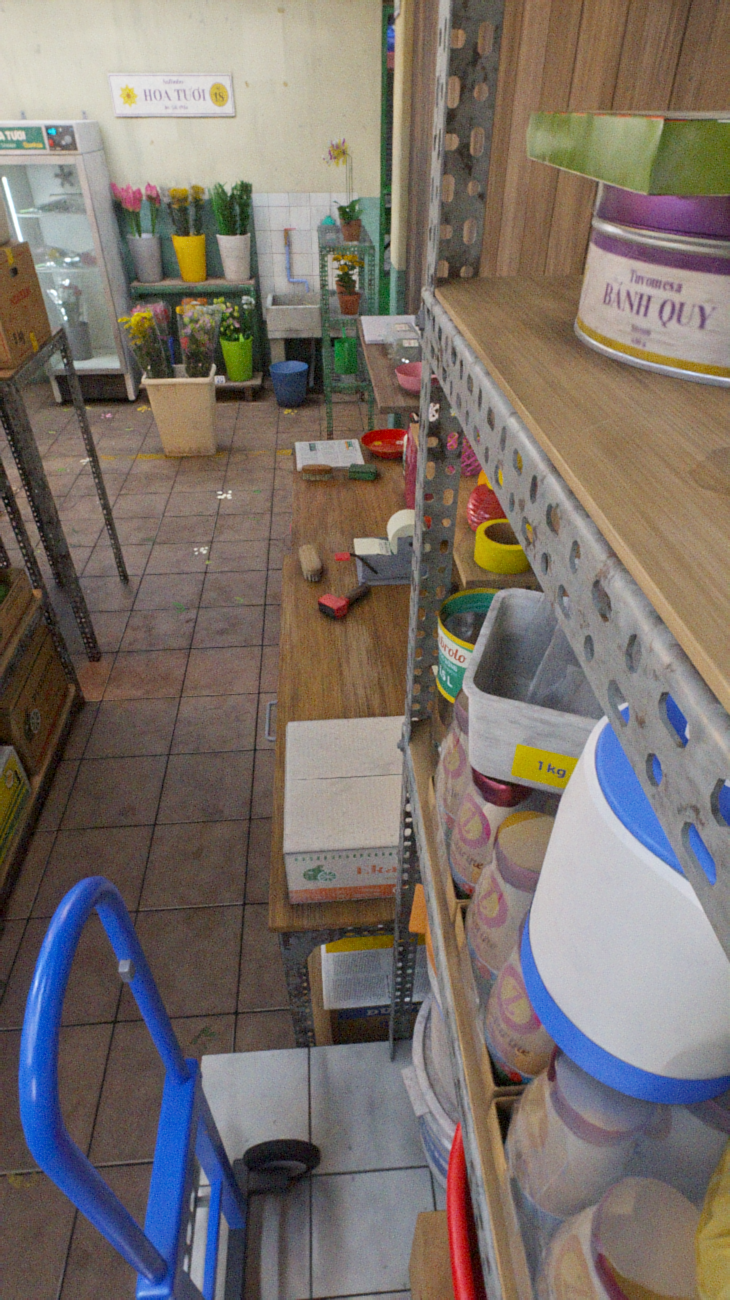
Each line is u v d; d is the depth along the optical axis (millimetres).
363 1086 1235
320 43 4453
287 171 4864
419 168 2328
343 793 1075
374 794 1073
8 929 1898
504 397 308
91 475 4216
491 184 1440
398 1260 1050
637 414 274
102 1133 1521
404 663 1541
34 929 1898
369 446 2587
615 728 196
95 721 2536
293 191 4940
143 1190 1441
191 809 2219
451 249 482
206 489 4060
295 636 1620
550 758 446
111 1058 1640
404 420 3025
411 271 2615
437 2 1904
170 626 2997
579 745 430
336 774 1104
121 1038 1675
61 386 5104
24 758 2150
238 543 3561
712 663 153
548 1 1067
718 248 276
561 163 328
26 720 2136
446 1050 836
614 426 264
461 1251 523
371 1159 1150
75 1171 391
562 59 1021
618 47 842
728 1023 270
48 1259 1355
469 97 430
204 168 4819
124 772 2343
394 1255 1054
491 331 374
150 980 562
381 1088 1233
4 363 2152
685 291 292
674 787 164
